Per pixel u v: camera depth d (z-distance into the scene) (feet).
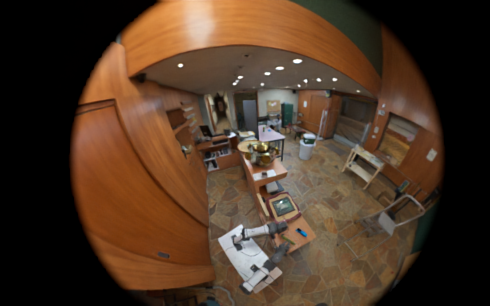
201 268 2.235
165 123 3.115
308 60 2.610
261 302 1.647
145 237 1.098
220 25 1.098
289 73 5.056
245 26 1.280
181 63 1.823
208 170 8.810
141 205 1.412
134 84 1.153
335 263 2.508
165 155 2.939
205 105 12.958
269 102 16.016
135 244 0.741
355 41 1.705
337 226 4.107
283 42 1.791
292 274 2.652
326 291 1.498
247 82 8.258
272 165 4.324
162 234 1.685
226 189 7.345
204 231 4.271
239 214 5.621
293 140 13.814
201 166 7.508
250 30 1.394
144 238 1.055
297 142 13.212
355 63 2.545
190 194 4.198
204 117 13.910
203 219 4.558
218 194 6.958
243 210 5.846
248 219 5.329
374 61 2.554
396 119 4.157
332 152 10.590
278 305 1.455
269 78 6.889
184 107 5.645
